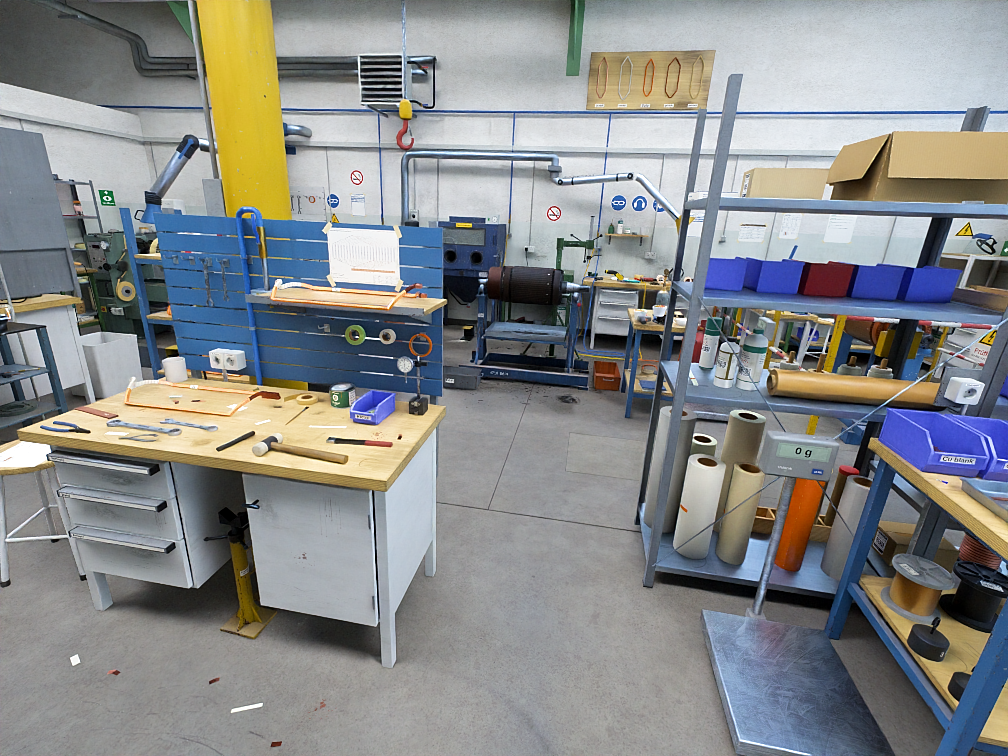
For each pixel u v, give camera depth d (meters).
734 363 1.908
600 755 1.454
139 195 7.046
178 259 2.013
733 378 1.945
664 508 1.996
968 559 2.169
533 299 4.561
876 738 1.465
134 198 6.975
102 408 1.787
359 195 6.692
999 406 1.859
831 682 1.635
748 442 2.155
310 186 6.783
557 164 5.927
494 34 5.798
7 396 3.186
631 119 5.804
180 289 2.056
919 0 5.014
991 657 1.203
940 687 1.399
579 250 6.376
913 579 1.596
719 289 1.931
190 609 1.910
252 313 2.005
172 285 2.057
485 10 5.740
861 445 2.256
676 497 2.254
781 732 1.466
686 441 2.161
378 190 6.624
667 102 5.668
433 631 1.853
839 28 5.195
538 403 4.180
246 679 1.639
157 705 1.546
